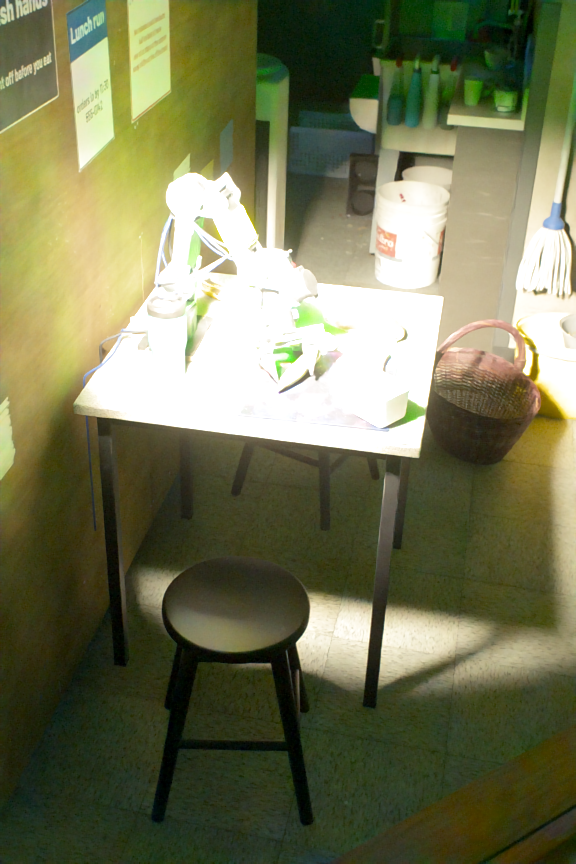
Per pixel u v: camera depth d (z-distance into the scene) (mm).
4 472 1959
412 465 3332
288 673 2066
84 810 2217
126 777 2292
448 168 4959
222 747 2129
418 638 2675
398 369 2313
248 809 2229
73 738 2379
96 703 2468
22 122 1839
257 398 2186
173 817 2208
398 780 2301
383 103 4407
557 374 3502
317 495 3185
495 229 3619
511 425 3168
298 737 2120
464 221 3628
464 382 3544
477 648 2650
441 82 4288
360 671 2574
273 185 3789
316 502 3155
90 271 2259
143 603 2762
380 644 2370
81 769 2307
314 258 4696
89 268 2251
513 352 3807
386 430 2094
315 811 2229
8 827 2178
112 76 2235
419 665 2595
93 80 2132
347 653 2625
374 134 5634
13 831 2170
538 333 3686
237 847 2151
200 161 3002
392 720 2445
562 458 3385
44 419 2116
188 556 2928
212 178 3157
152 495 2969
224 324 2477
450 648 2648
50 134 1962
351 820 2212
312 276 2217
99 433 2228
